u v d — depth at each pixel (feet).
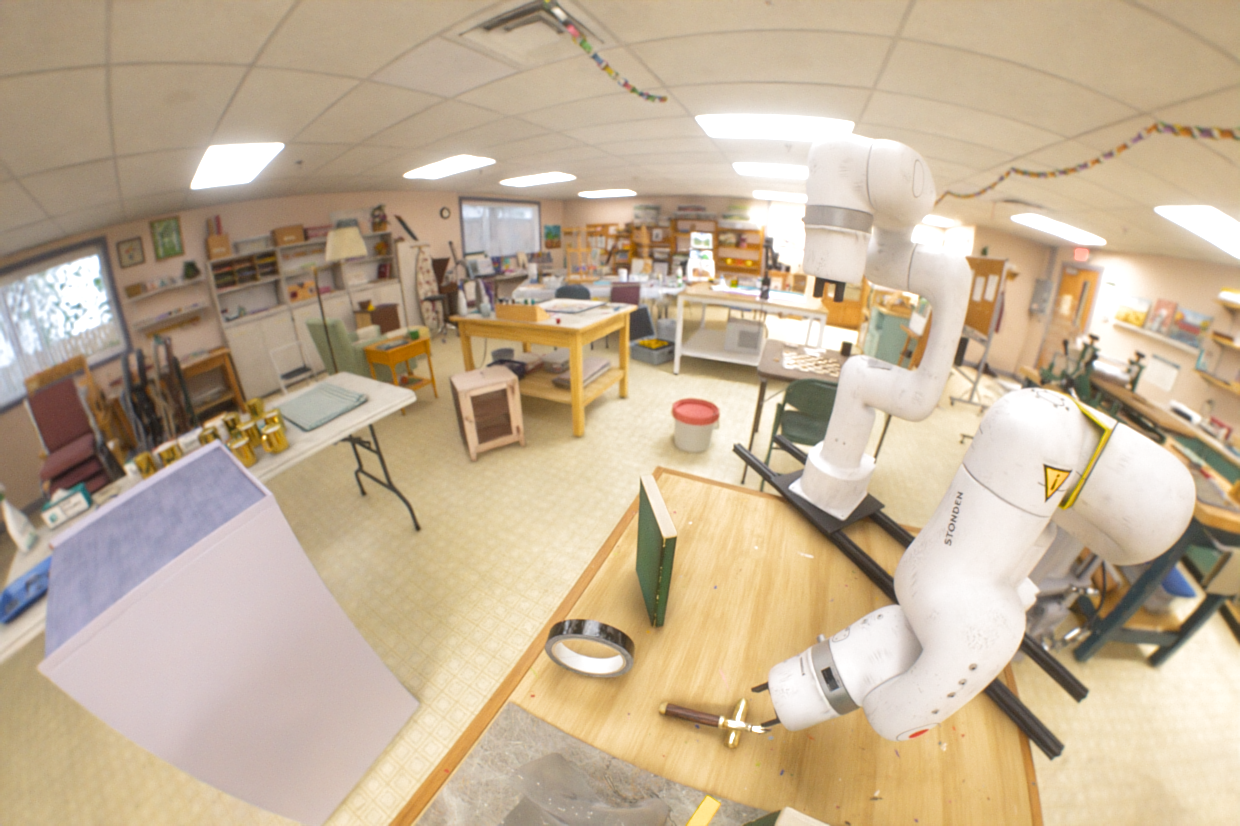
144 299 6.328
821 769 0.907
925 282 1.365
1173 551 1.580
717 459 7.895
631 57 4.602
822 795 0.823
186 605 1.184
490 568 5.138
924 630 0.648
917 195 0.879
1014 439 0.528
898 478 7.103
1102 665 2.342
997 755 0.734
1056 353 6.000
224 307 9.172
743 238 22.363
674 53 4.406
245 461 2.983
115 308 5.574
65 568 0.789
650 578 1.493
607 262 27.085
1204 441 2.772
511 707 1.159
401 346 9.045
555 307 9.120
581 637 1.167
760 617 1.548
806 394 5.343
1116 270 6.852
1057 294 10.789
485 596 4.678
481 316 8.557
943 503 0.717
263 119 4.000
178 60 1.533
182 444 3.144
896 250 1.433
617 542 2.007
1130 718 1.512
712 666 1.343
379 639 3.831
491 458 7.794
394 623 4.087
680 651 1.415
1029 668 2.843
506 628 4.256
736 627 1.509
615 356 14.203
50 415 2.391
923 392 1.504
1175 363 4.431
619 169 14.735
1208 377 3.021
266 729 1.536
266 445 3.474
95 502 1.969
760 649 1.398
